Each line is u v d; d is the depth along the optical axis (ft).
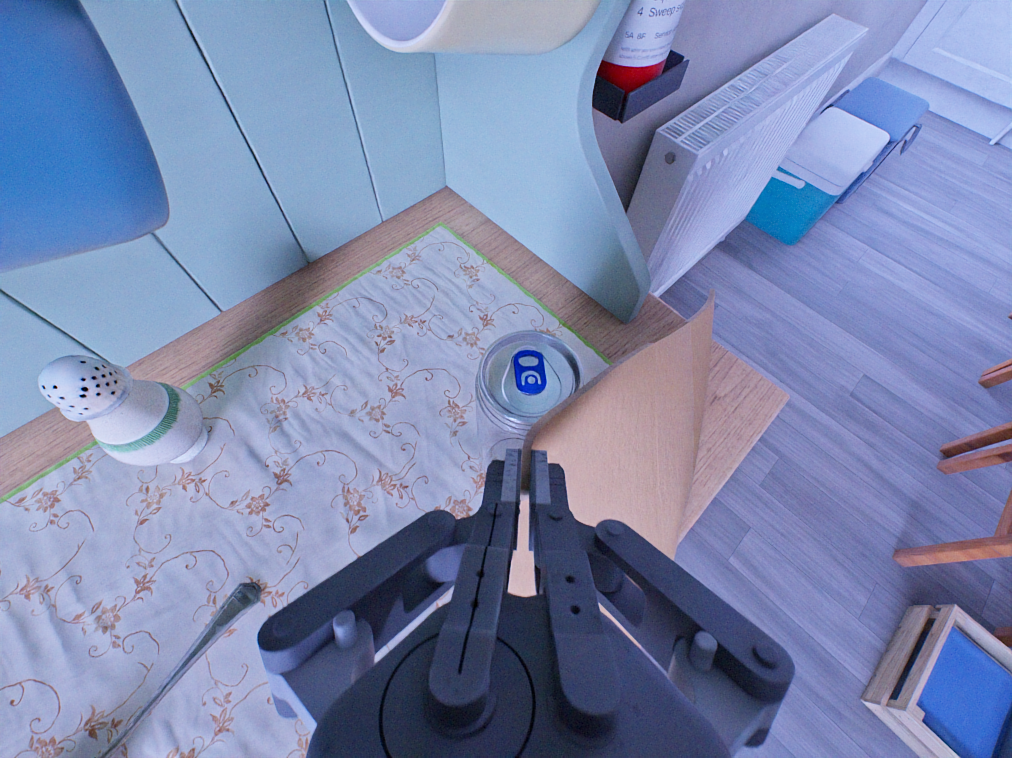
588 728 0.270
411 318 1.394
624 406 0.802
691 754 0.271
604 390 0.734
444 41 0.551
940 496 4.261
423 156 1.525
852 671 3.503
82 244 0.409
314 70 1.095
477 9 0.520
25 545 1.018
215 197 1.124
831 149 5.037
